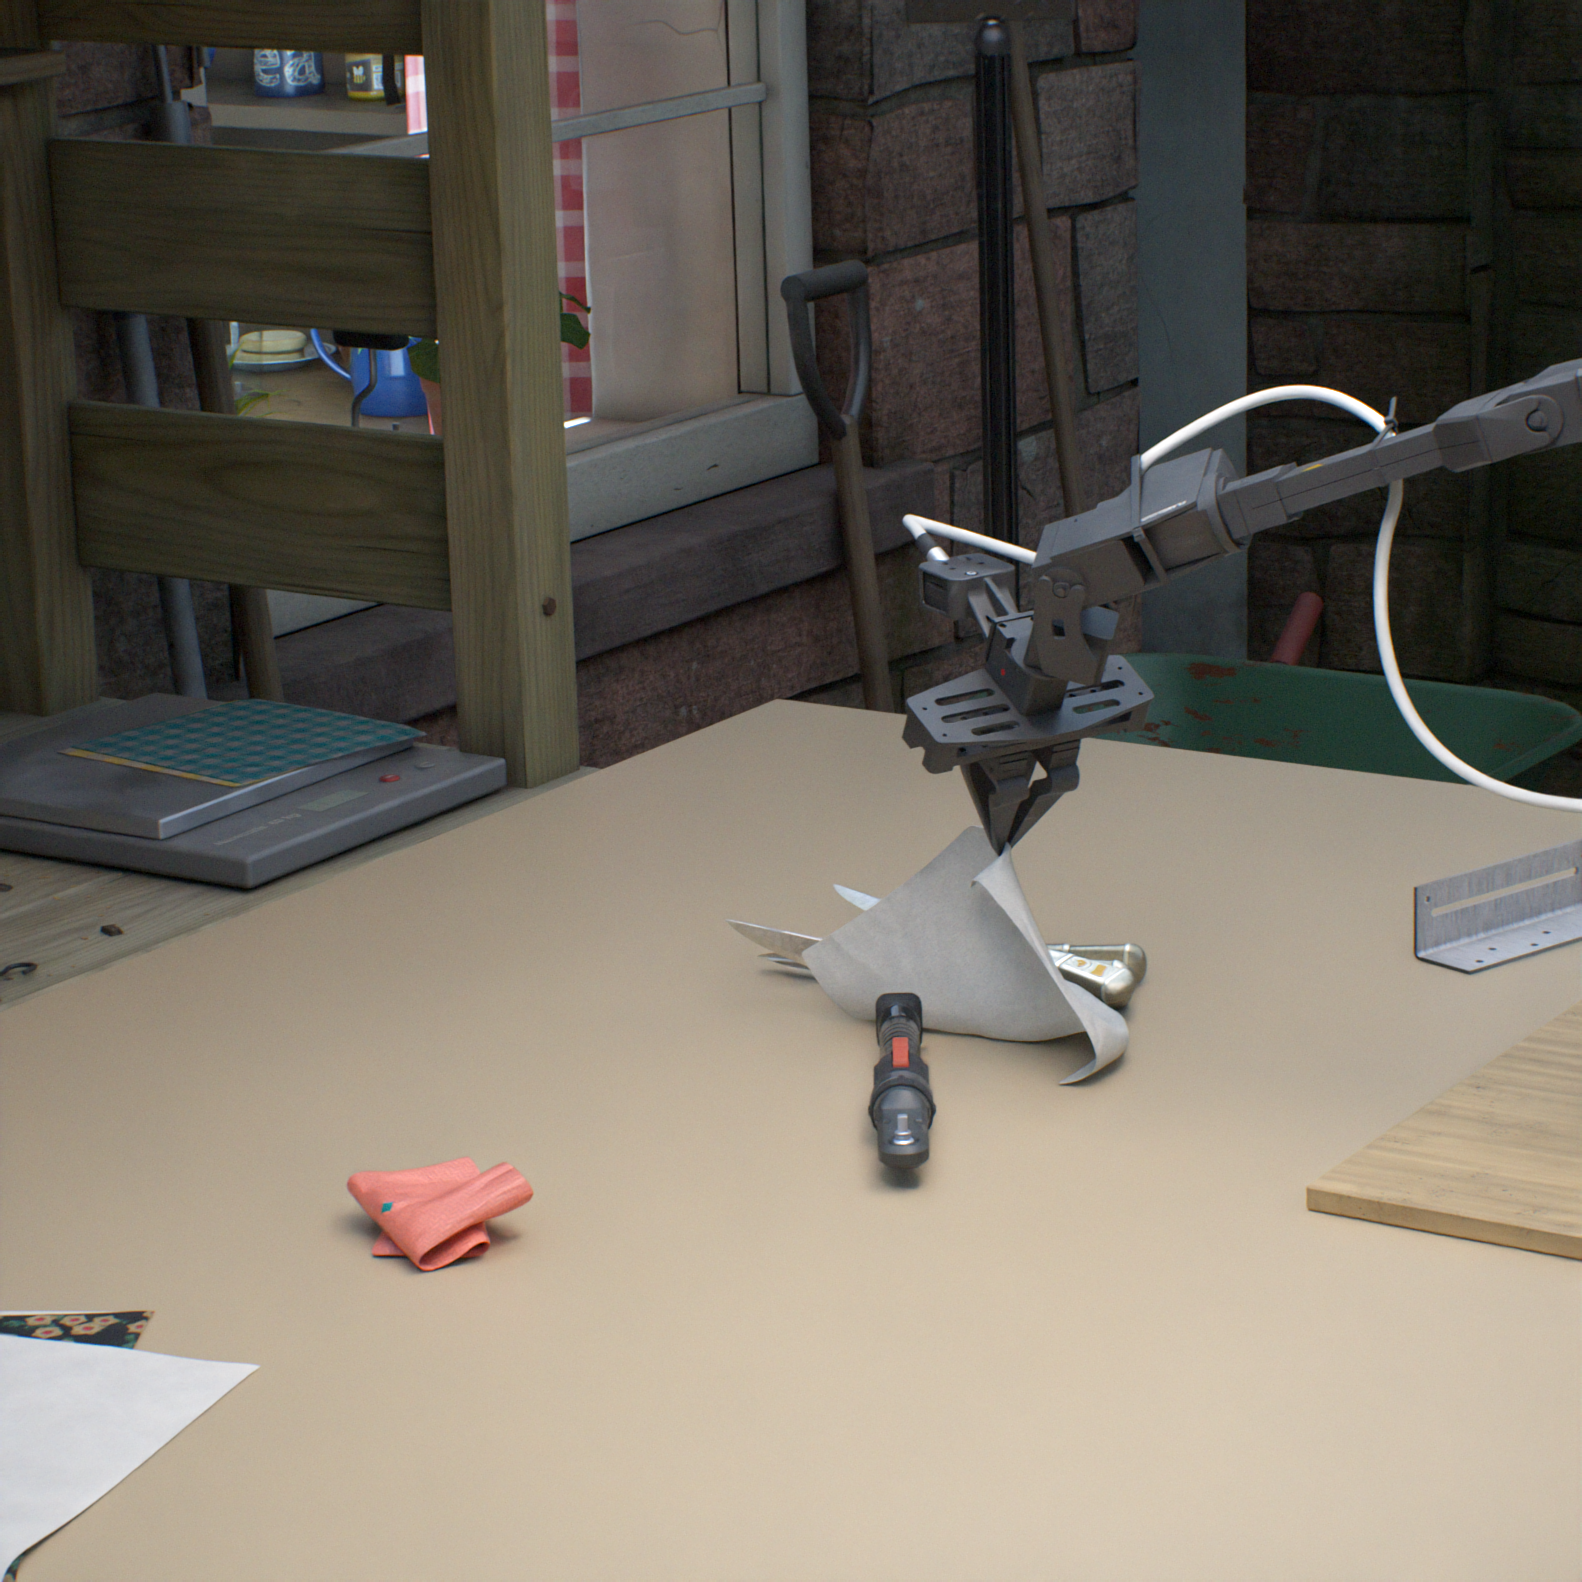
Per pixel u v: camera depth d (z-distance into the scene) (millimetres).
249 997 2899
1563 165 6302
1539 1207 2421
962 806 3288
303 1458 2188
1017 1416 2209
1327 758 4836
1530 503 6446
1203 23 6472
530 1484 2149
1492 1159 2495
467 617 3582
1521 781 4554
